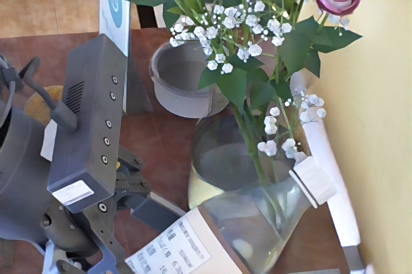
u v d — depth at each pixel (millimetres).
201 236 789
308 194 802
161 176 1106
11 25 2743
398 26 949
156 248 801
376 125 1023
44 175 727
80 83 730
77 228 752
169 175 1108
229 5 827
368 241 1070
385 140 1002
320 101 841
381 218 1029
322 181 801
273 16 777
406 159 955
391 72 974
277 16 786
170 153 1127
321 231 1074
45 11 2786
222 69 798
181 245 792
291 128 844
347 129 1106
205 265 785
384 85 994
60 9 2794
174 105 1152
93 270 762
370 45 1021
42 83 1180
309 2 1199
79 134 693
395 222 994
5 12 2773
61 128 697
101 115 706
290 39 806
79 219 754
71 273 723
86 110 706
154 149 1129
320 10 759
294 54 797
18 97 1164
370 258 1068
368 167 1053
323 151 1192
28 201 725
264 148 822
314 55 884
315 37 816
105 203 785
